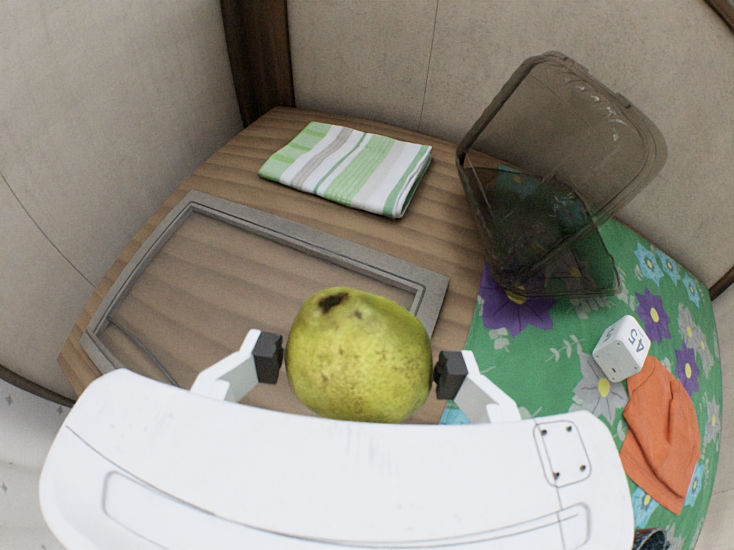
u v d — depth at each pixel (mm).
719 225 248
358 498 58
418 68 410
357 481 63
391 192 369
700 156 211
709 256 308
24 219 183
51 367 264
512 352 283
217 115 501
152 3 206
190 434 65
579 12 196
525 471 64
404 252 350
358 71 455
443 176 433
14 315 184
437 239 362
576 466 62
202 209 369
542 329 297
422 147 424
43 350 247
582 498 51
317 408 117
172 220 358
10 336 174
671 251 387
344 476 64
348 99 515
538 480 60
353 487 61
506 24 280
